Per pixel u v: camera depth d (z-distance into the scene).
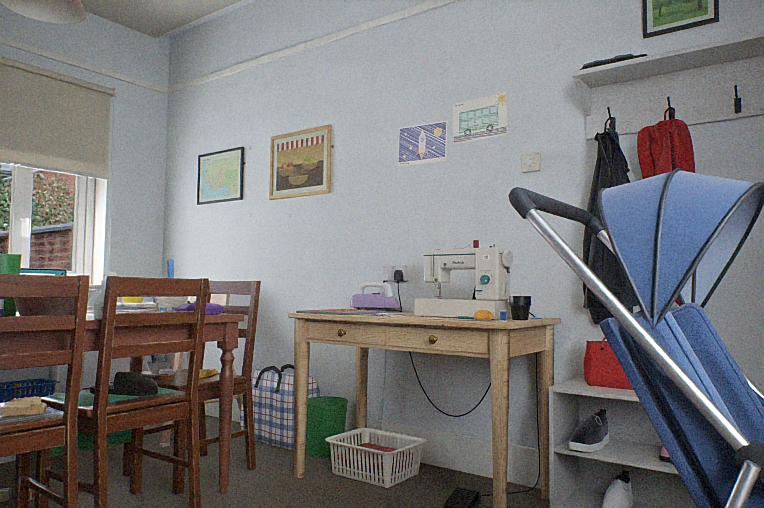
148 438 3.337
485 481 2.657
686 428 0.840
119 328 2.114
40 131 3.701
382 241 3.169
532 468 2.588
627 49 2.456
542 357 2.475
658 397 0.899
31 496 2.361
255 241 3.779
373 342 2.466
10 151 3.560
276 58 3.729
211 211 4.067
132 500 2.373
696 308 1.133
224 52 4.075
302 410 2.692
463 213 2.881
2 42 3.538
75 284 1.833
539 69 2.684
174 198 4.338
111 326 1.963
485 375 2.764
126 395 2.230
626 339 0.936
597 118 2.496
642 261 0.906
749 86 2.169
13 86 3.587
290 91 3.659
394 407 3.064
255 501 2.377
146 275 4.281
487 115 2.830
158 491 2.480
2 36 3.539
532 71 2.704
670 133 2.258
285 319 3.579
